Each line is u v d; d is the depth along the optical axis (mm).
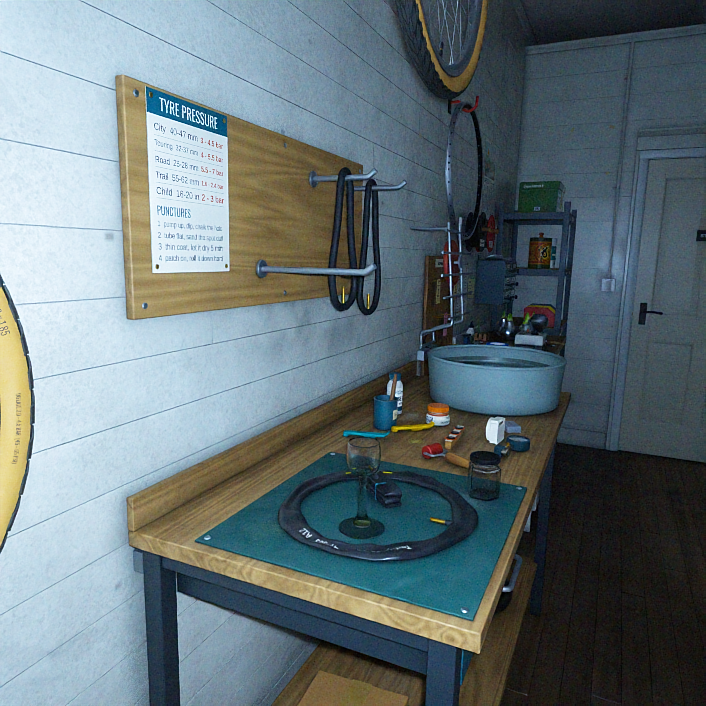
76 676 918
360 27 1624
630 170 3817
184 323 1071
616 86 3780
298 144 1345
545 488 2099
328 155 1483
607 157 3863
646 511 3127
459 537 946
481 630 732
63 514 867
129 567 1002
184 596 1147
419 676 1557
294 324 1442
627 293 3923
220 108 1109
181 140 992
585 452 4069
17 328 648
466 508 1060
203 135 1042
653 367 3941
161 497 1019
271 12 1230
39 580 839
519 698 1773
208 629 1231
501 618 1817
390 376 1711
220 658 1281
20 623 818
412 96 2052
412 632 766
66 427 858
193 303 1062
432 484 1163
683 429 3917
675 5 3539
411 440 1484
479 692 1504
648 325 3913
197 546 924
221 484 1174
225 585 930
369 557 881
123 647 1007
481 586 822
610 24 3844
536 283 4178
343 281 1634
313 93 1421
